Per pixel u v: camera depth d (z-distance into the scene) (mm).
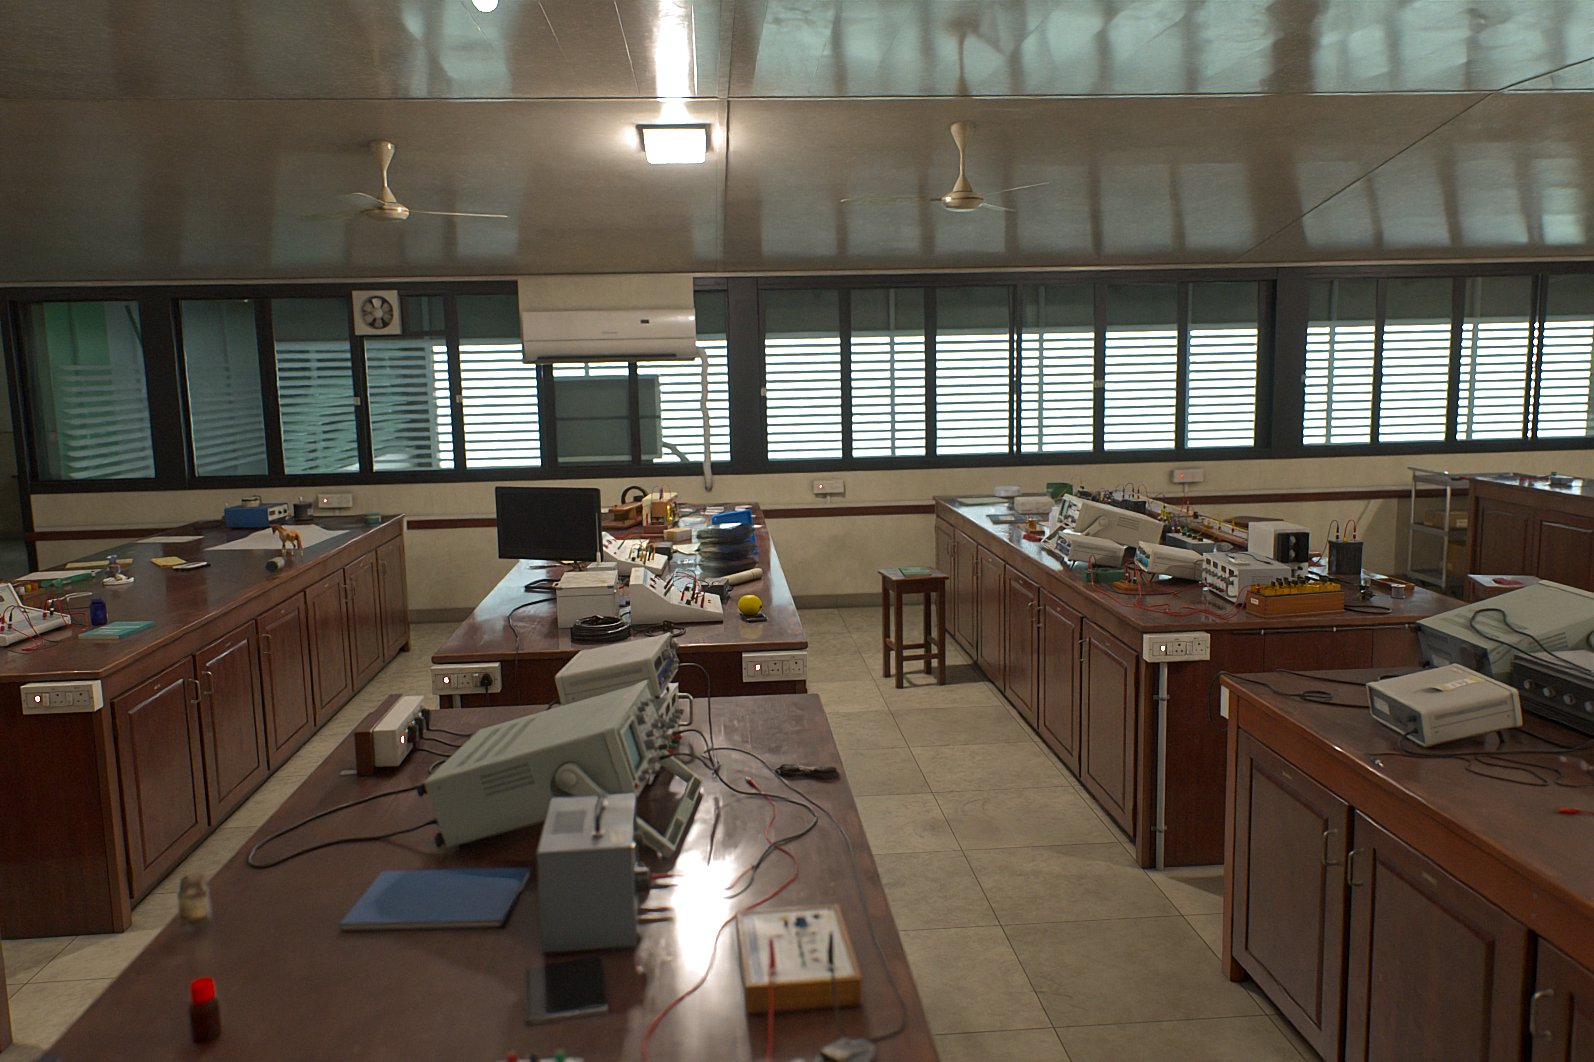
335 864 2321
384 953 1967
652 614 4321
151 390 8257
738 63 4859
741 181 6613
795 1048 1671
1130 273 8665
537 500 5048
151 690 4213
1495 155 6664
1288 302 8776
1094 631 4716
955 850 4499
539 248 7726
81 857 3952
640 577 4417
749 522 5857
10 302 8146
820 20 4262
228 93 5225
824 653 7500
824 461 8683
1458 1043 2444
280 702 5437
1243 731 3392
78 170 6131
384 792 2703
